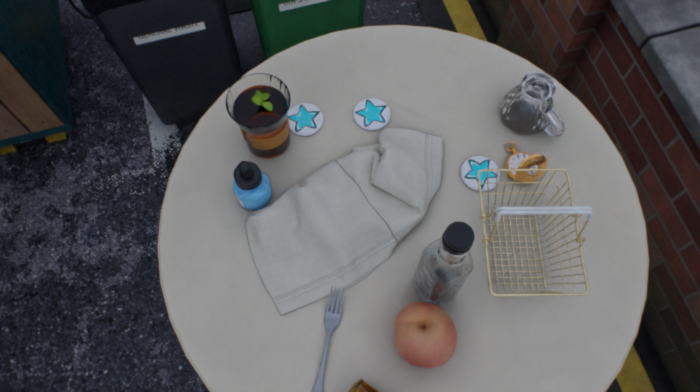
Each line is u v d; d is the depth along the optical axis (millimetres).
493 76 896
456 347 733
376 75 899
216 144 853
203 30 1667
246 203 788
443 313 685
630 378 1655
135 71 1745
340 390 714
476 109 873
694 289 1481
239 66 1886
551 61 1764
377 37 928
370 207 783
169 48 1695
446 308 753
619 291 760
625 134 1592
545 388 712
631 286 762
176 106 1963
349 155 823
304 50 919
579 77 1740
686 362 1596
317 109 870
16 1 1680
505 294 687
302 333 742
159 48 1683
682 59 1335
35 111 1732
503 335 738
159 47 1679
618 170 830
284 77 899
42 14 1876
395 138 829
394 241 777
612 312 749
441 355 666
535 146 847
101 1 1464
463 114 869
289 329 744
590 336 737
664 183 1486
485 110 872
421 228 797
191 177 832
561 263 776
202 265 779
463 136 854
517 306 753
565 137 852
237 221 804
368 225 771
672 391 1672
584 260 777
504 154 842
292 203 794
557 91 884
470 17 2178
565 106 873
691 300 1504
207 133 860
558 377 717
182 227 801
